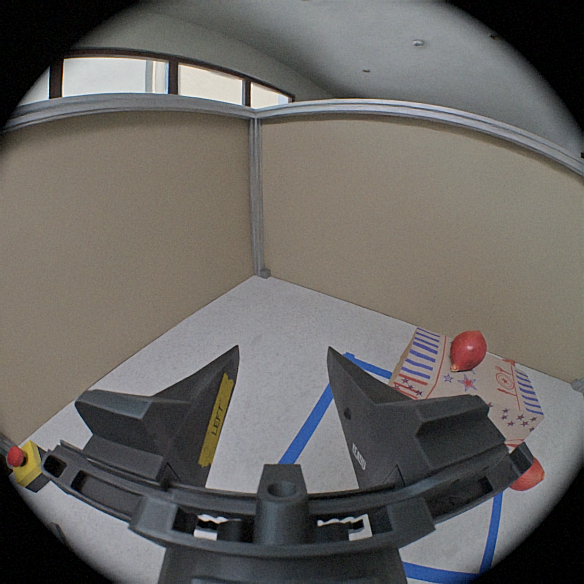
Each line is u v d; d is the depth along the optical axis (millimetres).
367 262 586
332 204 558
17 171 139
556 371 351
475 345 300
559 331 324
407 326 585
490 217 355
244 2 620
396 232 503
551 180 225
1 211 137
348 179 502
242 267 742
